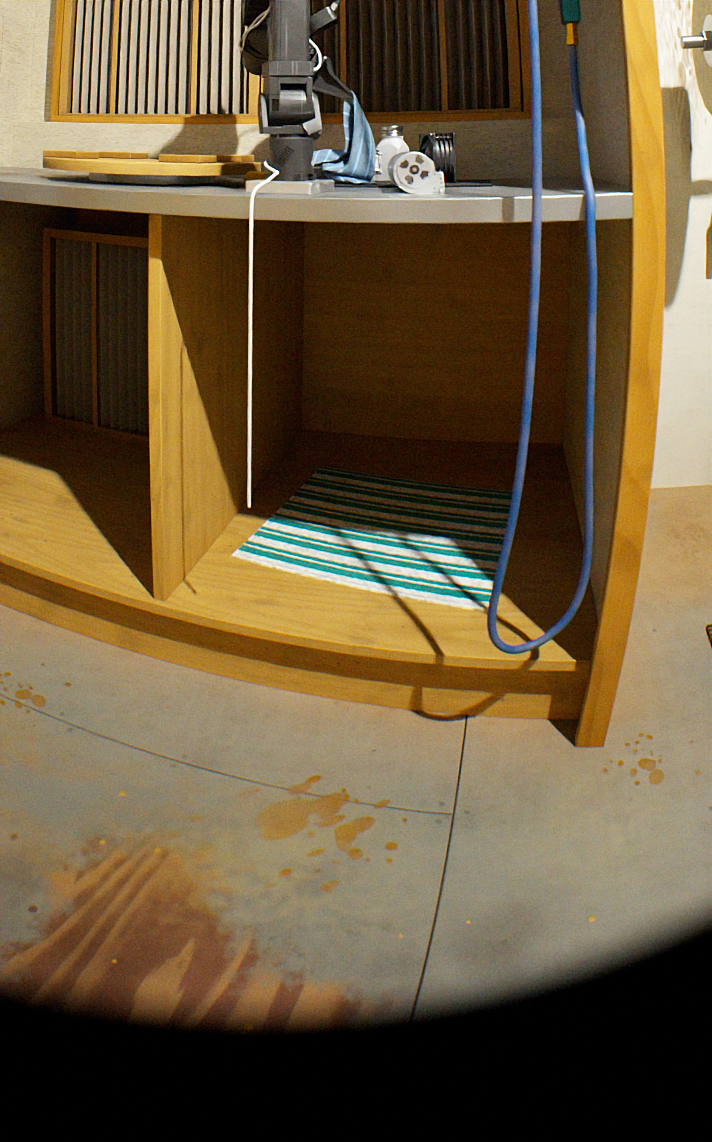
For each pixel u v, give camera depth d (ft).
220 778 1.811
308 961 0.899
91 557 2.962
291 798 1.699
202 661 2.548
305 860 1.369
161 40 4.980
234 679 2.482
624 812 1.364
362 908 1.124
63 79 5.150
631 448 2.090
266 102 3.115
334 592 2.718
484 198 2.472
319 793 1.724
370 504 3.628
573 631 2.194
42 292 5.299
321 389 4.956
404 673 2.272
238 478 3.617
